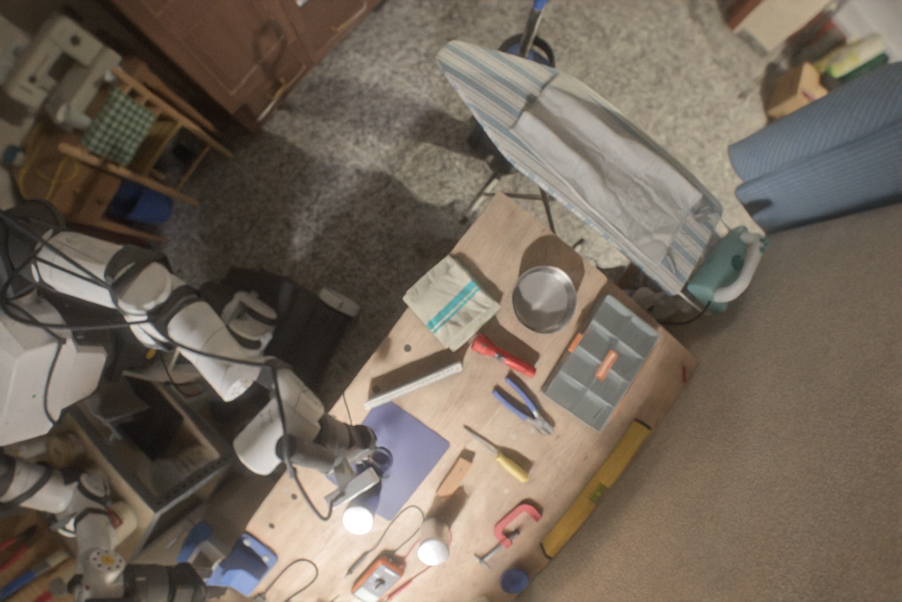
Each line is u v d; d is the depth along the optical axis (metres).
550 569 0.733
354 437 0.534
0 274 0.295
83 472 0.552
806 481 0.367
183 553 0.616
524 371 0.729
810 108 0.501
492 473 0.746
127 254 0.376
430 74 1.684
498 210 0.768
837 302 0.477
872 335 0.379
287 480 0.746
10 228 0.304
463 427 0.750
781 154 0.602
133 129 0.999
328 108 1.679
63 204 0.978
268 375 0.399
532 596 0.708
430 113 1.676
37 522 0.577
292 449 0.367
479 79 0.801
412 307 0.755
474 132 1.571
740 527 0.419
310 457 0.391
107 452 0.731
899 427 0.277
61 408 0.449
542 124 0.760
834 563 0.262
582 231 1.651
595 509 0.742
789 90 1.495
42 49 0.682
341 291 1.644
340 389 1.627
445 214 1.656
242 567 0.671
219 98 1.246
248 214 1.660
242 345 0.974
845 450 0.336
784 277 0.647
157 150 1.225
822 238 0.582
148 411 1.091
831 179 0.533
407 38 1.694
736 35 1.701
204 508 0.746
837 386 0.402
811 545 0.303
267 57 1.308
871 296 0.409
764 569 0.340
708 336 0.801
